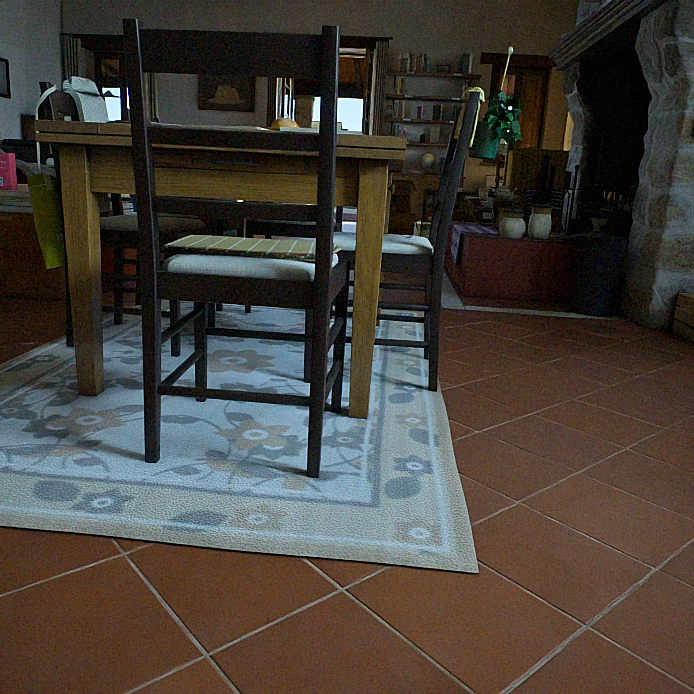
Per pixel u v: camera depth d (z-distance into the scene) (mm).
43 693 781
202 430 1595
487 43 8804
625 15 3287
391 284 2308
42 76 8825
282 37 1113
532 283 3759
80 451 1437
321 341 1311
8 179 2977
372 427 1680
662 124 3167
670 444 1697
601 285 3376
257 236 6857
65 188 1627
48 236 2097
